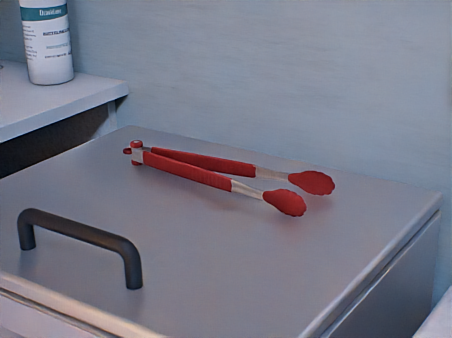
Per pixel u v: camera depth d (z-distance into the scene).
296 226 0.779
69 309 0.661
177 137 1.040
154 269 0.704
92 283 0.683
